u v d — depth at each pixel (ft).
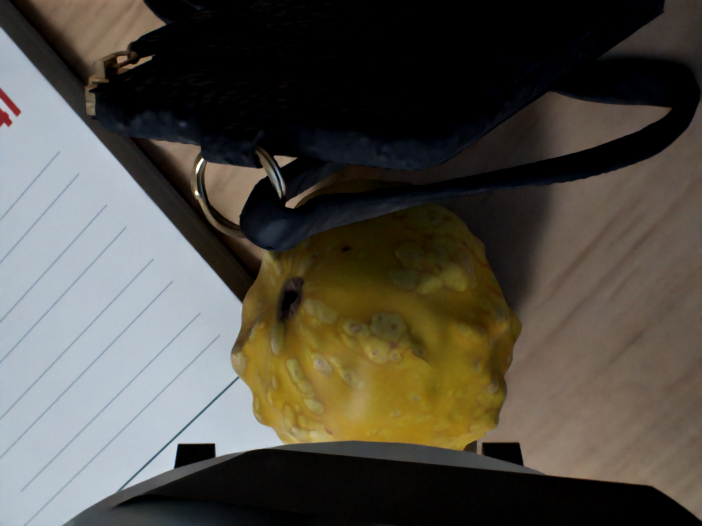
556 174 1.256
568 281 1.549
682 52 1.444
